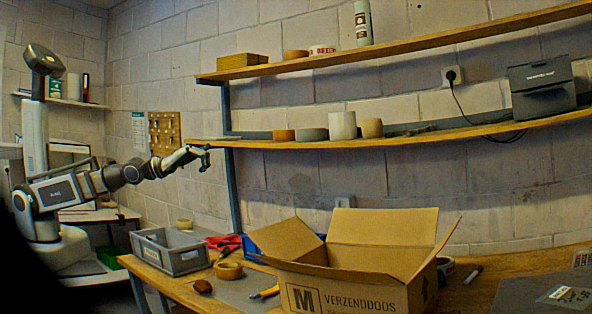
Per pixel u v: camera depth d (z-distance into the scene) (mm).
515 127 915
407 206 1286
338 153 1477
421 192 1279
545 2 1251
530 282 700
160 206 1937
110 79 2551
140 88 2278
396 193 1321
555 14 1054
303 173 1527
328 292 670
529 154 1140
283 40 1759
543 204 1059
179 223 1627
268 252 782
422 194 1275
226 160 1674
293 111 1630
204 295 806
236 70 1530
